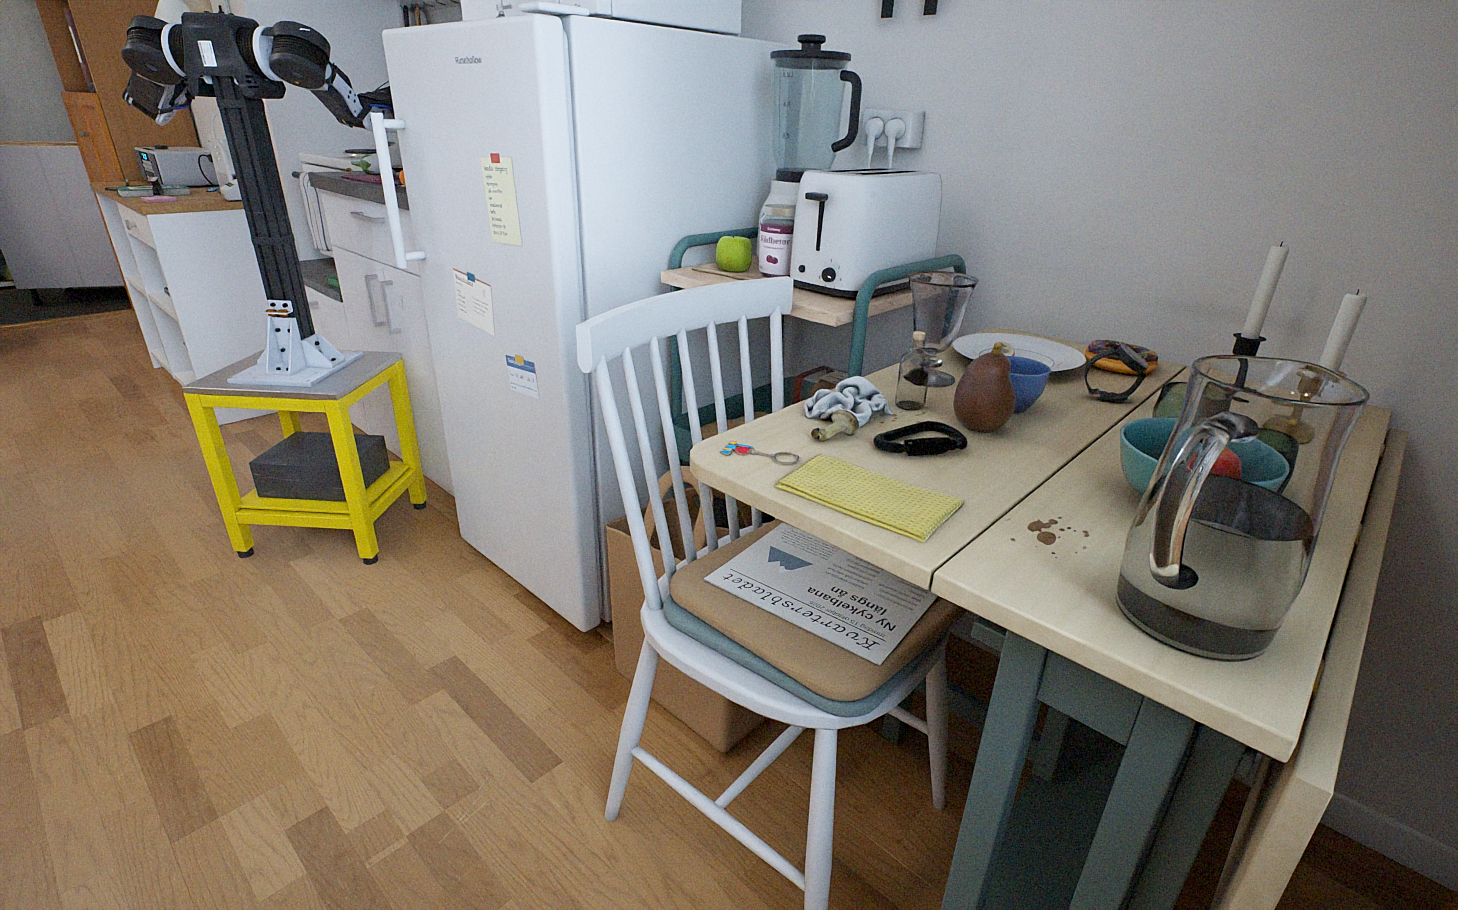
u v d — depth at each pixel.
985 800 0.711
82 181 3.761
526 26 1.094
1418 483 1.031
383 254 1.850
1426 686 1.094
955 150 1.347
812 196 1.125
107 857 1.122
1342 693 0.529
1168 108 1.103
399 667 1.518
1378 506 0.797
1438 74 0.903
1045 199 1.263
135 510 2.053
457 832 1.179
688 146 1.358
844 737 1.384
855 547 0.663
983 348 1.188
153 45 1.474
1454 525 1.018
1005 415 0.858
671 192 1.363
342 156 2.328
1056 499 0.734
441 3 2.323
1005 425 0.910
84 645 1.548
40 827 1.164
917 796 1.269
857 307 1.112
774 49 1.441
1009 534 0.669
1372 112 0.953
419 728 1.372
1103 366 1.112
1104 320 1.255
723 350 1.611
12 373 3.002
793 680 0.862
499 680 1.492
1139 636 0.542
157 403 2.762
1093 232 1.226
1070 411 0.960
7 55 4.187
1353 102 0.962
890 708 0.881
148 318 3.038
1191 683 0.498
